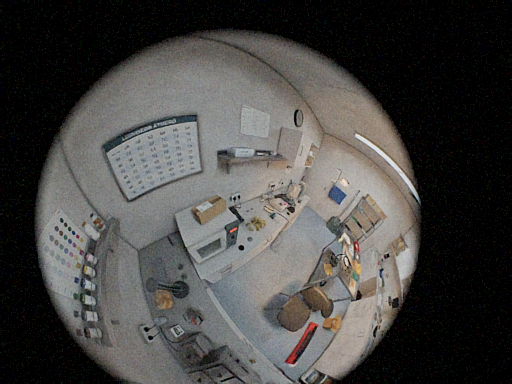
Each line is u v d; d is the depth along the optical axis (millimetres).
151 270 721
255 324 965
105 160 205
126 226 593
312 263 1584
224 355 232
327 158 1518
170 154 501
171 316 477
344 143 789
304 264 1599
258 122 606
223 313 832
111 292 220
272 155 898
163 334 338
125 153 287
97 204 292
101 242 251
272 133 769
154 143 379
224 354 243
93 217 222
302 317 647
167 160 519
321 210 2541
